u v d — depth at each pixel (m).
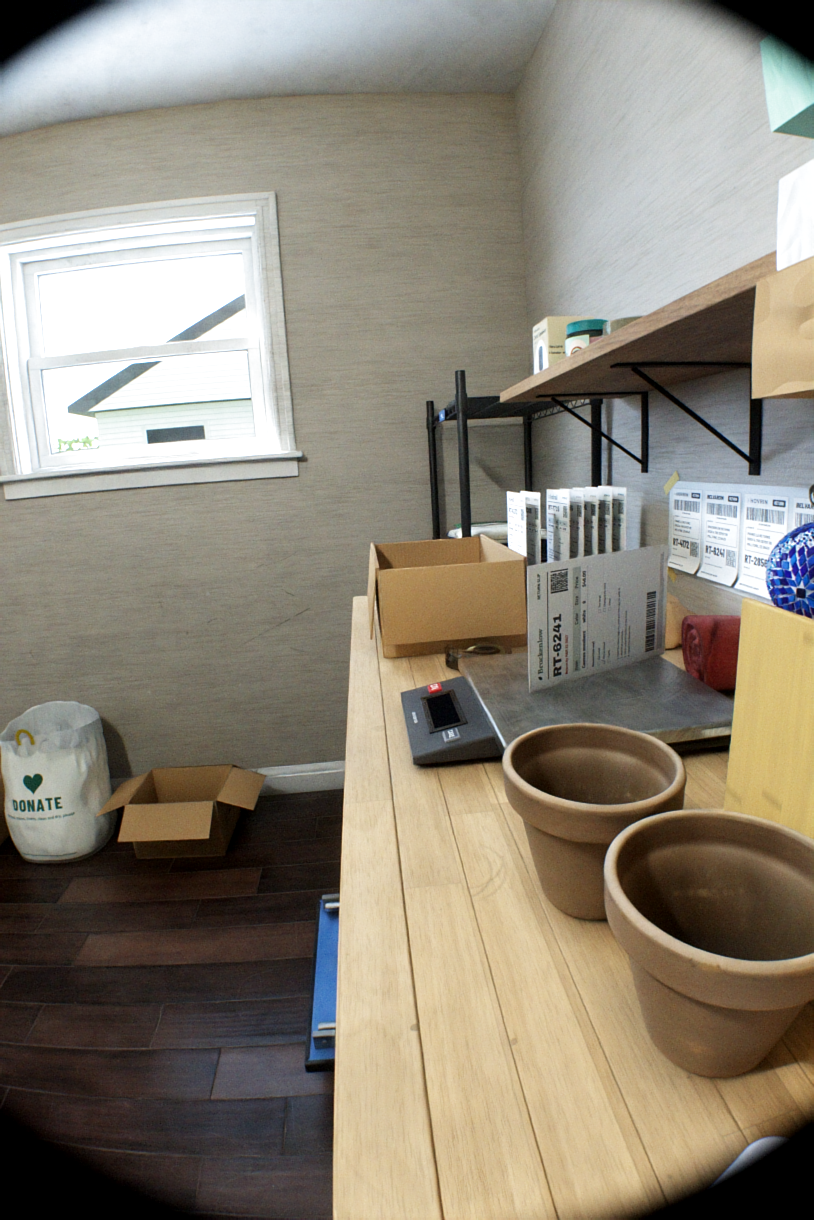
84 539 1.950
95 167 1.703
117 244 1.821
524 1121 0.232
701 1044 0.228
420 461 1.992
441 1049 0.273
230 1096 1.035
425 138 1.774
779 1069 0.235
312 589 2.053
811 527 0.437
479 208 1.836
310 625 2.079
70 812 1.767
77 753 1.789
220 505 1.967
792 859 0.268
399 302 1.880
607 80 1.136
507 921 0.359
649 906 0.288
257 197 1.759
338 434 1.951
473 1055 0.268
